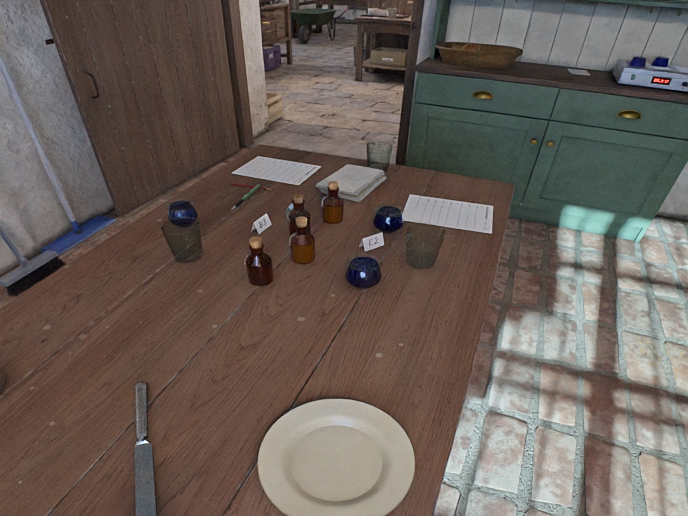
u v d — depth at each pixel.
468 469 1.248
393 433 0.573
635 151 1.984
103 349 0.707
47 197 2.082
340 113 4.040
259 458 0.538
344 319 0.780
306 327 0.761
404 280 0.875
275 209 1.103
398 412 0.620
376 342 0.735
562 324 1.760
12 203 1.925
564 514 1.135
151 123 2.377
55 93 1.955
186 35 2.384
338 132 3.602
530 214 2.421
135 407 0.610
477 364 1.583
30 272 1.904
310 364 0.692
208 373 0.672
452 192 1.199
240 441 0.577
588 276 2.032
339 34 8.448
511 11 2.124
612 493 1.179
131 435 0.578
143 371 0.672
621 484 1.201
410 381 0.667
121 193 2.346
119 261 0.910
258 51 3.154
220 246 0.964
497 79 1.984
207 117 2.782
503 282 1.987
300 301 0.818
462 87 2.074
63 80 1.971
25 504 0.495
